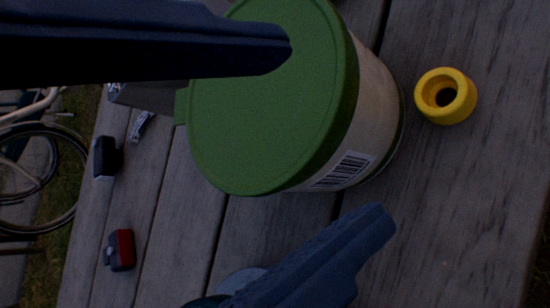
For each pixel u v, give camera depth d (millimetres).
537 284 780
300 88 210
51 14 64
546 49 226
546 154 218
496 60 244
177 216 468
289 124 212
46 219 3013
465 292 236
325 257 83
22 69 66
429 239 257
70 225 2603
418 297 256
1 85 68
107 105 672
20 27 60
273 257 350
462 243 242
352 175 260
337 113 190
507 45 240
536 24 231
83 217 673
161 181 514
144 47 80
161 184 514
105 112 674
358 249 92
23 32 60
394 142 271
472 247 237
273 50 116
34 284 2976
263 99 230
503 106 237
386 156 272
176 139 497
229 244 395
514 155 229
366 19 318
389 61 298
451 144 256
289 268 79
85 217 667
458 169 251
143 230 521
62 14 66
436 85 263
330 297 78
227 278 322
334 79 194
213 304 252
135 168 564
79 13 69
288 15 225
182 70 97
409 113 280
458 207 247
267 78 230
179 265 450
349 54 194
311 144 197
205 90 274
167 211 486
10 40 59
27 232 2160
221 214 415
